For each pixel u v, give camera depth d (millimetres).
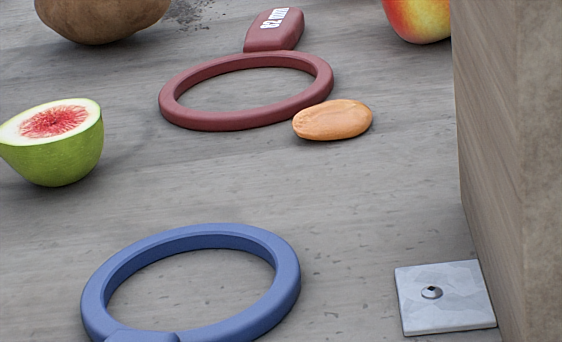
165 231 415
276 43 599
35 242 440
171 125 539
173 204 454
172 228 434
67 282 405
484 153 325
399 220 413
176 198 459
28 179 476
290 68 593
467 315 341
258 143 502
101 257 419
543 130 255
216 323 349
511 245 286
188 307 376
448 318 341
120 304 384
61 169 467
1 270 421
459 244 389
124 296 389
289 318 360
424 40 586
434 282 362
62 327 375
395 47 600
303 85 565
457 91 387
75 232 443
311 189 449
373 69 572
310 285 378
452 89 530
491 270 339
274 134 509
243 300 375
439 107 511
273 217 430
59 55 678
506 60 261
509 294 301
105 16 640
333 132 487
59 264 419
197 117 523
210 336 343
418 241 396
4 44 719
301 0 715
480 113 325
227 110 547
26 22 764
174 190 467
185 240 411
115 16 641
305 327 354
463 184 401
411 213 416
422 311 347
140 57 650
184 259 408
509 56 256
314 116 498
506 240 296
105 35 657
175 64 628
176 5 747
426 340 337
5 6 816
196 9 732
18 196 485
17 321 384
